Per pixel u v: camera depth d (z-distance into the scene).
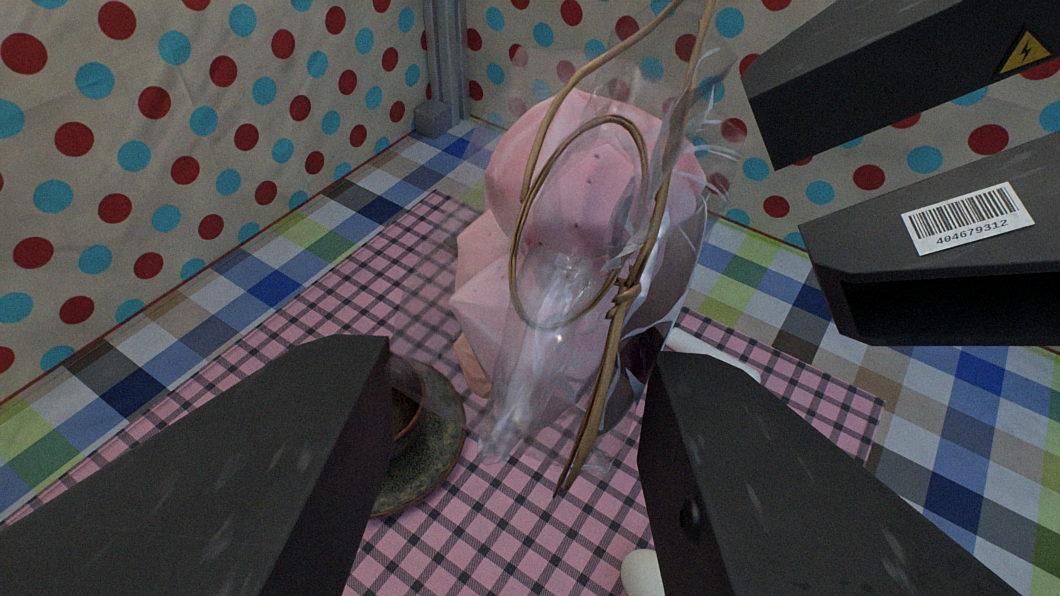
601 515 0.501
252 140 0.655
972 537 0.498
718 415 0.094
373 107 0.785
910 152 0.595
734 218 0.754
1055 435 0.566
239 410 0.089
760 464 0.084
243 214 0.687
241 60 0.604
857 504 0.077
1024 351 0.633
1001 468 0.542
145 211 0.589
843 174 0.645
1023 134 0.535
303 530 0.073
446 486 0.513
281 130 0.681
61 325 0.568
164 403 0.559
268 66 0.632
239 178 0.662
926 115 0.568
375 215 0.748
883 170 0.620
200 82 0.579
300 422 0.087
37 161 0.494
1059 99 0.506
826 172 0.654
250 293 0.655
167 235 0.619
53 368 0.580
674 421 0.093
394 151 0.841
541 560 0.475
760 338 0.634
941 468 0.540
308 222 0.736
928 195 0.108
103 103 0.516
